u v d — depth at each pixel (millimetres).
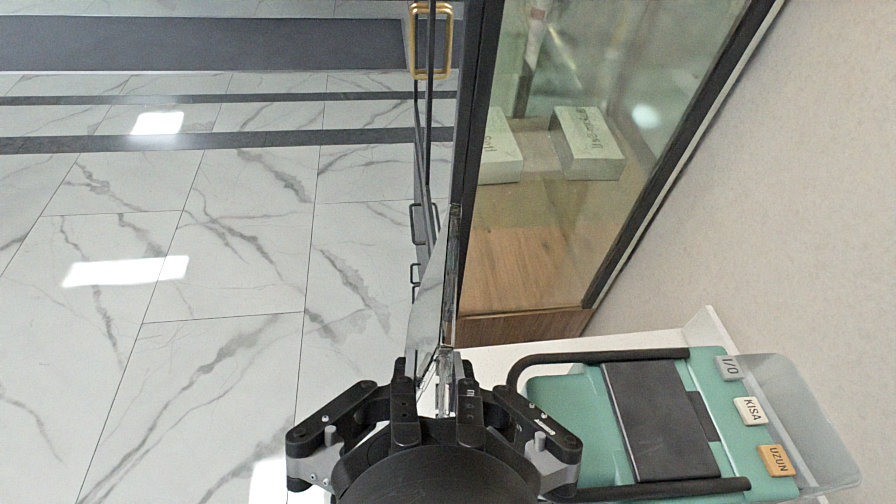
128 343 1570
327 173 2220
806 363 519
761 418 388
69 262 1776
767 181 558
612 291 980
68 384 1464
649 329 842
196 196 2059
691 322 682
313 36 3145
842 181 466
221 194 2078
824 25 475
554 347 678
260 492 1298
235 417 1431
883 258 431
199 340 1596
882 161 427
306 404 1474
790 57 517
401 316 1717
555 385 404
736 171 607
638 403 386
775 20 533
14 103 2424
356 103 2637
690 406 387
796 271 525
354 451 176
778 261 549
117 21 3099
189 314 1661
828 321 489
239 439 1389
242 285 1760
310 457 180
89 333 1585
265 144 2336
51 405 1418
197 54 2884
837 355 482
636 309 885
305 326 1662
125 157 2201
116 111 2439
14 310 1625
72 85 2570
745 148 589
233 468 1335
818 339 502
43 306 1643
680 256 738
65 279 1724
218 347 1583
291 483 181
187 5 3345
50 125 2323
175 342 1585
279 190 2120
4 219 1897
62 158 2166
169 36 3012
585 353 410
